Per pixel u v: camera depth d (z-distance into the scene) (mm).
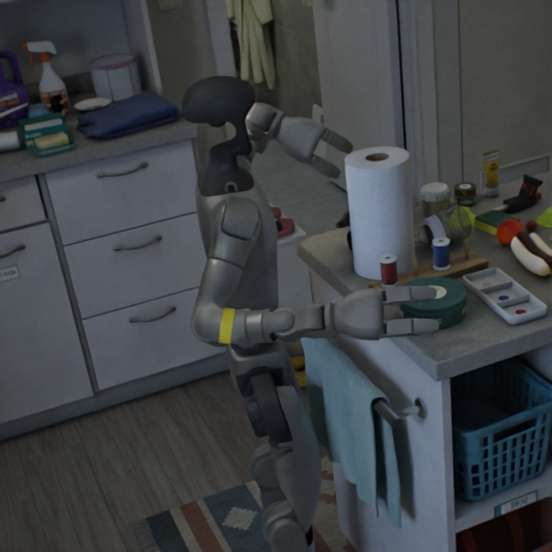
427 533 1975
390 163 1839
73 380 3167
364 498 2009
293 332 1690
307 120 1959
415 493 1972
